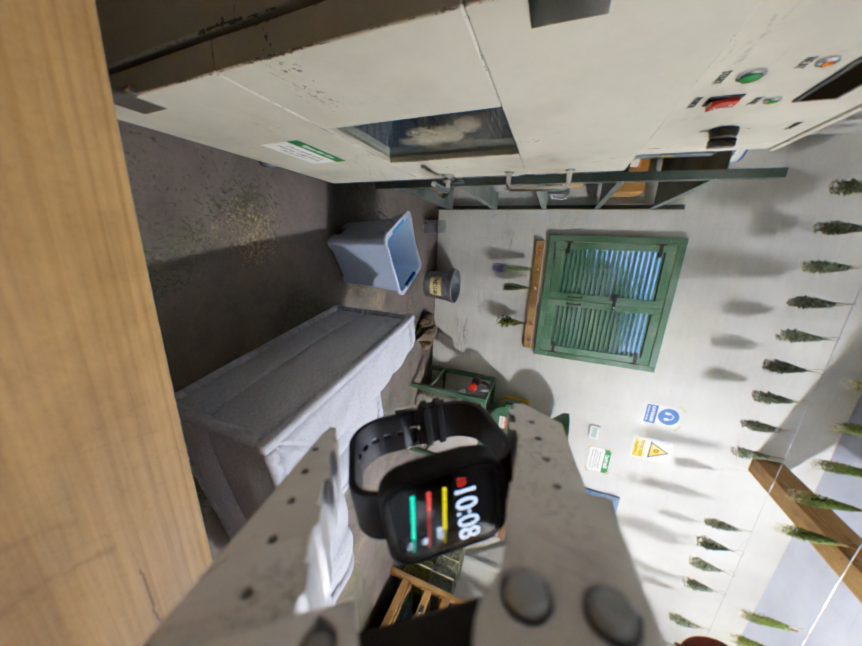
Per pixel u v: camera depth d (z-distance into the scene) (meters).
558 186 0.703
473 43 0.277
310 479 0.074
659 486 2.485
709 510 2.381
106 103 0.104
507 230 2.461
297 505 0.066
